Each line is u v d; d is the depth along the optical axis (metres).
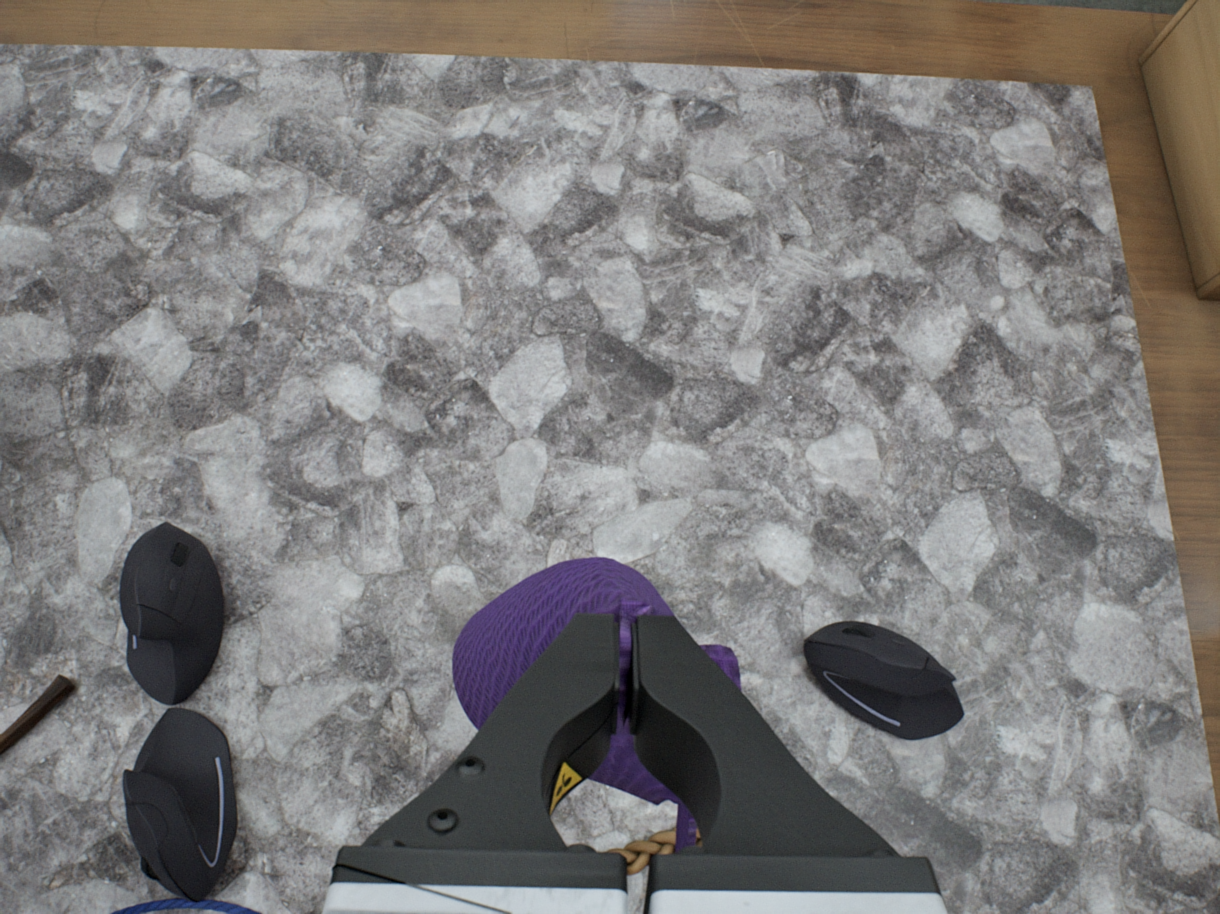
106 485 0.647
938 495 0.680
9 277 0.688
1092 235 0.753
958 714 0.622
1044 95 0.792
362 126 0.743
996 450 0.693
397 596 0.636
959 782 0.621
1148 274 0.747
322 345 0.687
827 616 0.649
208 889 0.553
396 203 0.724
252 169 0.726
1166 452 0.702
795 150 0.760
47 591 0.623
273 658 0.620
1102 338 0.726
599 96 0.764
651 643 0.189
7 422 0.656
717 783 0.161
